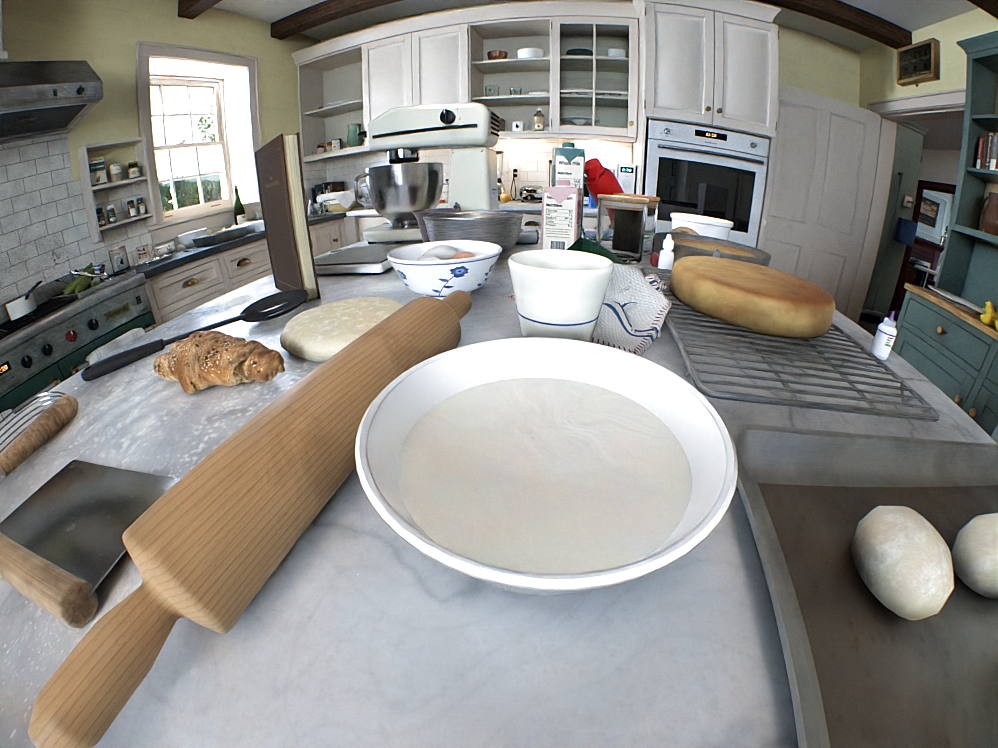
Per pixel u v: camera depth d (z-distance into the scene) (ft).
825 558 0.428
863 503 0.506
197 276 4.533
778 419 0.774
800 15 4.363
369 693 0.321
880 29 3.171
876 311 7.343
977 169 2.312
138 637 0.231
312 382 0.580
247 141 6.589
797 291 1.088
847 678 0.260
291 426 0.490
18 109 1.359
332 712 0.294
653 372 0.606
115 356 1.007
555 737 0.285
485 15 5.897
